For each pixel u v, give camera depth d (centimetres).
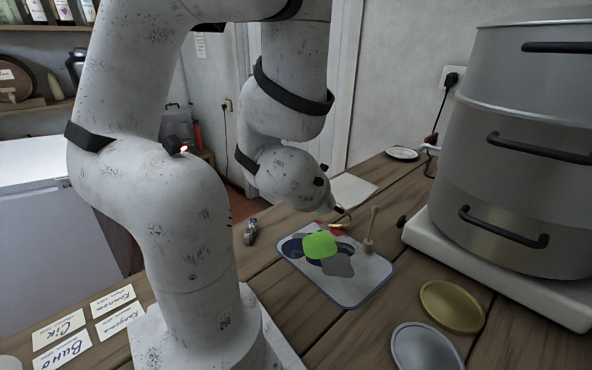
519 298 39.9
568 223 31.7
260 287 44.7
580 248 33.3
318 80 29.4
